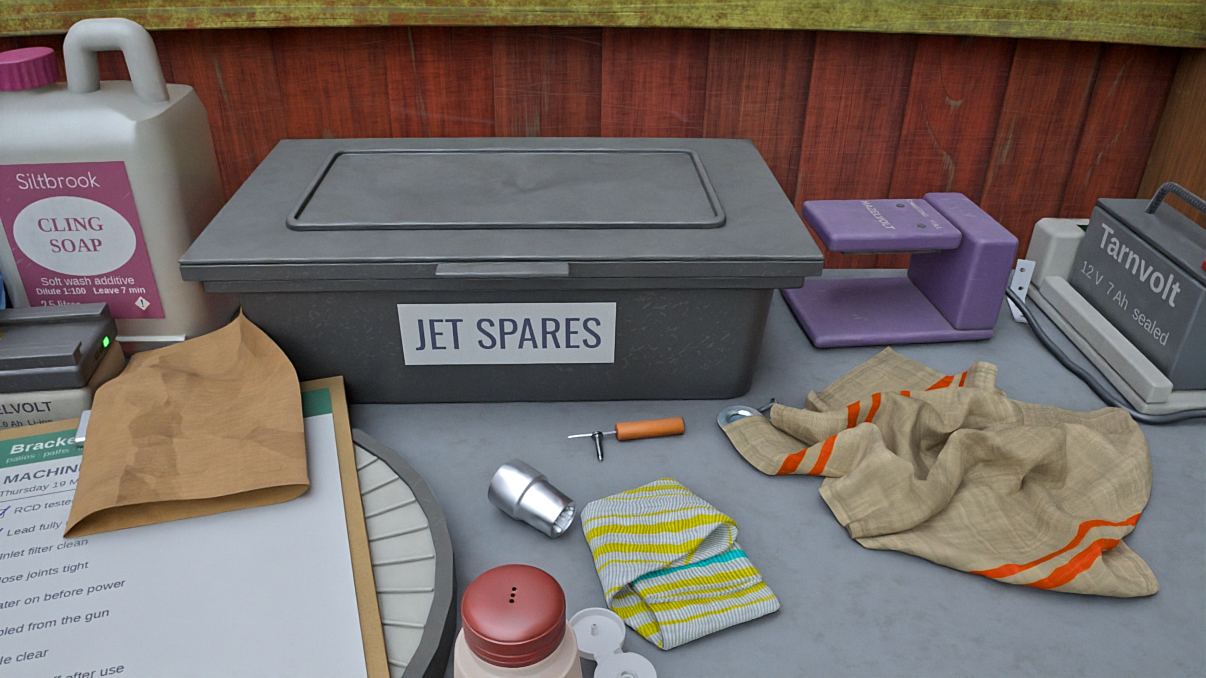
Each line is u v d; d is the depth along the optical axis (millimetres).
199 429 491
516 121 833
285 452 473
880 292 723
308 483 459
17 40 761
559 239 534
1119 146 880
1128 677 405
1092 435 527
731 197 601
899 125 862
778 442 553
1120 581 441
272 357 540
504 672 302
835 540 488
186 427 491
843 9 745
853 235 630
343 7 721
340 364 569
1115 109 856
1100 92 844
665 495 493
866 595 453
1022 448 505
